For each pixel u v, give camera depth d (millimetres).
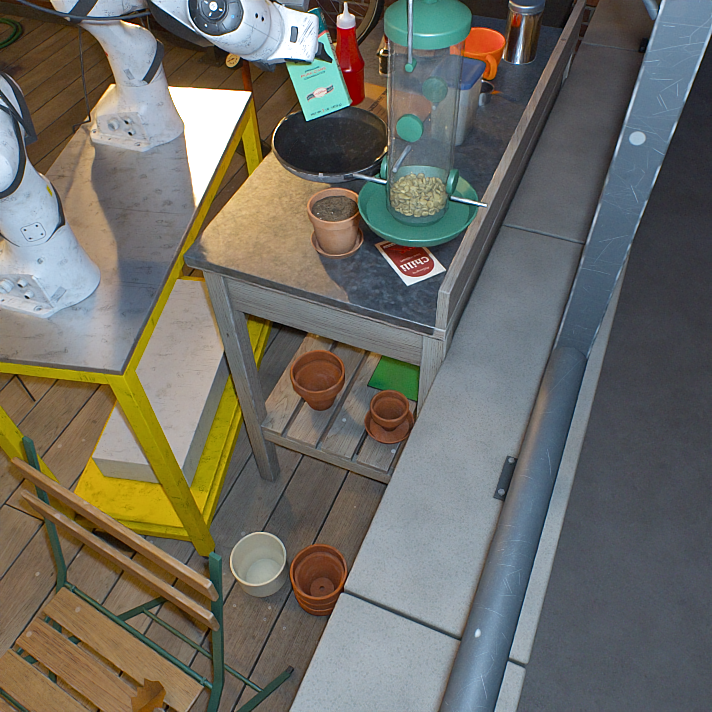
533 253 1392
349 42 1469
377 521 1028
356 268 1237
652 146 560
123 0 1357
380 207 740
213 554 962
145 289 1287
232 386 1989
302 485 1942
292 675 1621
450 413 1149
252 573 1773
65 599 1287
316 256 1261
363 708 866
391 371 1811
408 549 999
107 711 1161
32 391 2190
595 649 1638
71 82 3432
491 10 2414
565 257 1381
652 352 2211
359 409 1740
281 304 1309
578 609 1699
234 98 1712
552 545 995
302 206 1355
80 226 1412
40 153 3042
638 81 527
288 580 1768
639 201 601
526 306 1299
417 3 562
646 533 1819
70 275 1237
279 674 1623
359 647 914
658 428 2027
